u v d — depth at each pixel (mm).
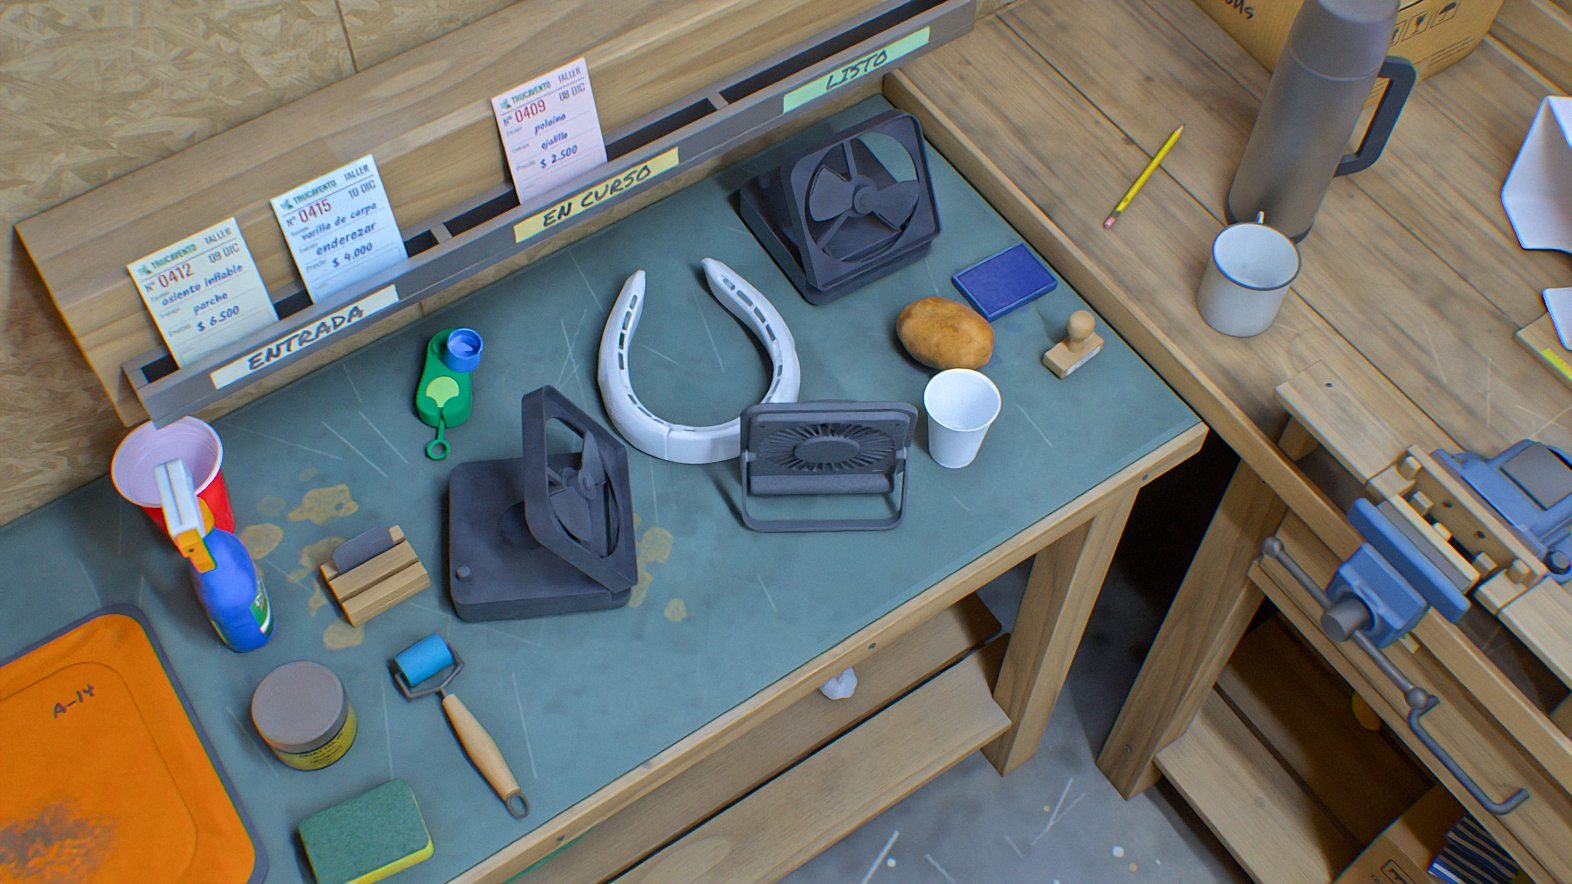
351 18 1322
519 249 1356
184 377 1240
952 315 1563
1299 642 2217
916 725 2146
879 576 1485
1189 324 1590
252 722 1409
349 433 1572
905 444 1455
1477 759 1482
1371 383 1551
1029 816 2251
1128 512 1720
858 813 2081
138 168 1308
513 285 1670
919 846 2228
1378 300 1606
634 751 1393
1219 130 1731
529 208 1331
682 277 1675
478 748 1371
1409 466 1360
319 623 1461
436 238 1315
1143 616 2418
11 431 1439
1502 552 1324
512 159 1315
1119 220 1663
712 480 1541
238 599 1376
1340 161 1598
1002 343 1628
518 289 1667
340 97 1348
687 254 1692
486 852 1346
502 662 1439
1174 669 1949
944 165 1758
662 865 2045
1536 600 1311
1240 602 1759
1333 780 2102
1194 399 1578
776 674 1432
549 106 1305
